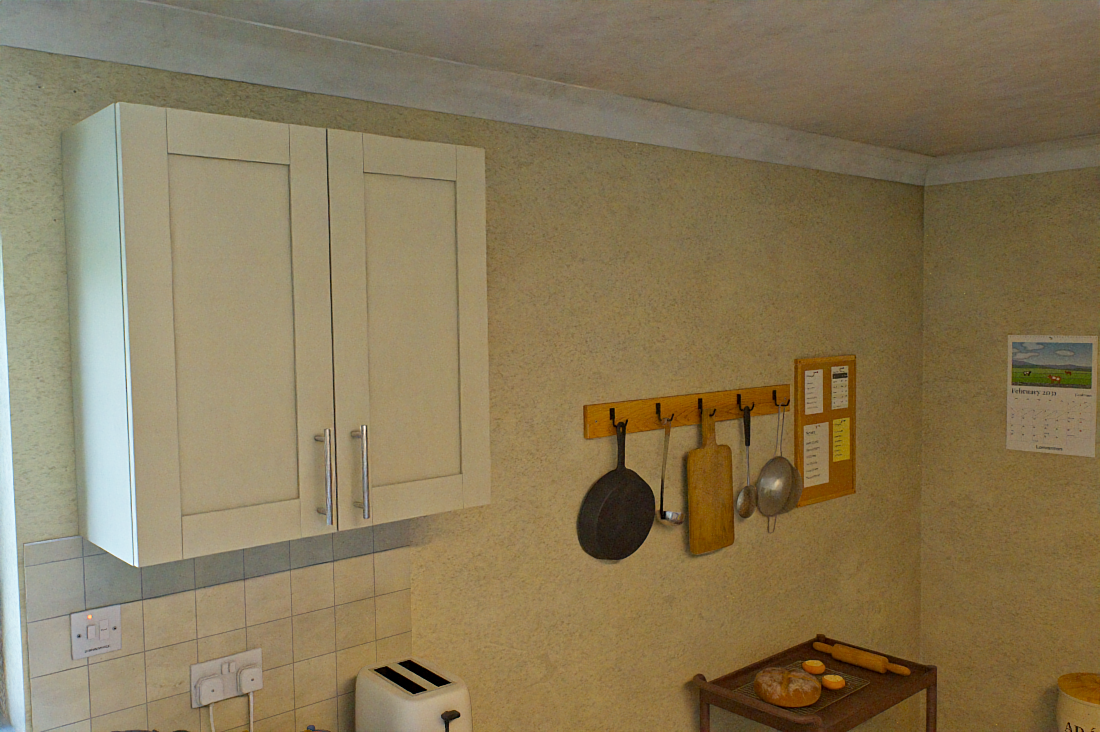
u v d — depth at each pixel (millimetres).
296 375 1649
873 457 3529
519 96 2328
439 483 1855
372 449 1762
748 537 3044
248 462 1605
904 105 2655
